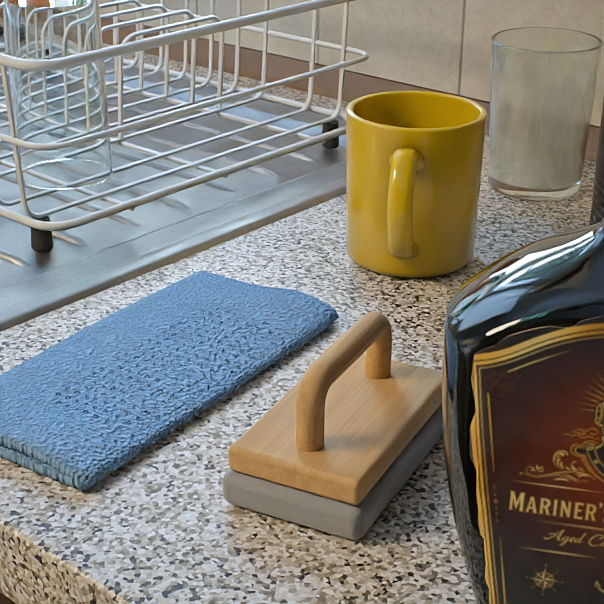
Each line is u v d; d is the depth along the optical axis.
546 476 0.403
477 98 1.010
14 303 0.702
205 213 0.831
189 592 0.475
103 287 0.725
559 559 0.415
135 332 0.650
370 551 0.500
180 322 0.662
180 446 0.570
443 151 0.705
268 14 0.830
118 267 0.744
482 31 0.987
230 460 0.519
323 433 0.514
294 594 0.475
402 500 0.532
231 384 0.612
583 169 0.925
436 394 0.562
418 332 0.678
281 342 0.650
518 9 0.959
